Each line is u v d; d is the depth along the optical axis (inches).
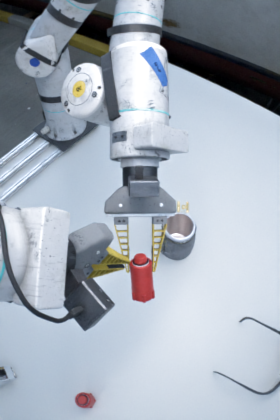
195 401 28.97
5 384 30.05
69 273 14.99
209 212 41.04
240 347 31.77
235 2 69.62
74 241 15.66
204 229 39.74
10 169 44.92
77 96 22.35
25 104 103.12
